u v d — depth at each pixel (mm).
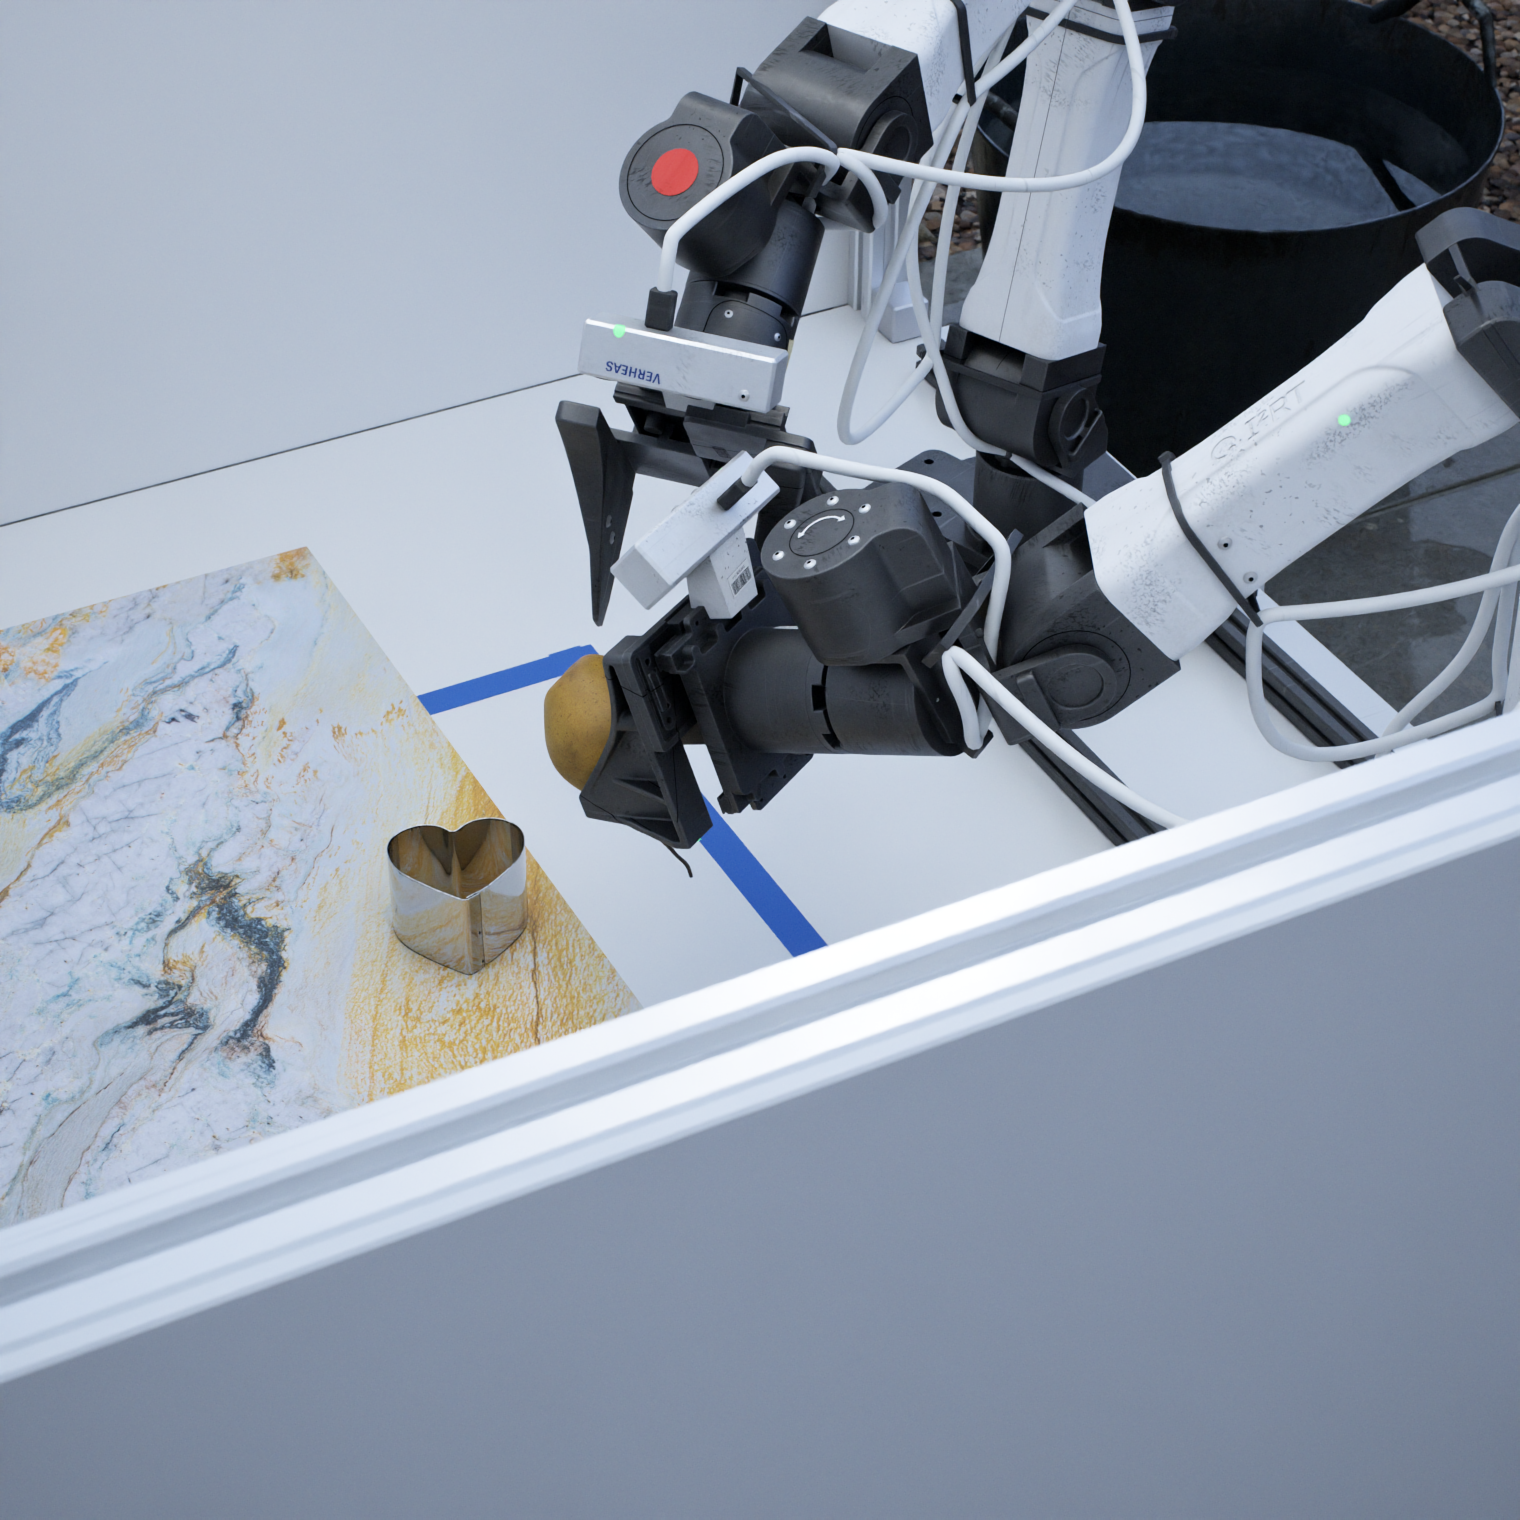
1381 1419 802
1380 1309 773
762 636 1459
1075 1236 698
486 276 2037
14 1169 1545
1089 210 1766
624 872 1720
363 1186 608
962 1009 648
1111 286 3372
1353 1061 710
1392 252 3334
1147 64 1747
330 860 1725
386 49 1914
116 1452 595
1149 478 1382
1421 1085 728
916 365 2113
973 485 1947
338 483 2011
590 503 1543
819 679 1424
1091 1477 755
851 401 1644
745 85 2047
